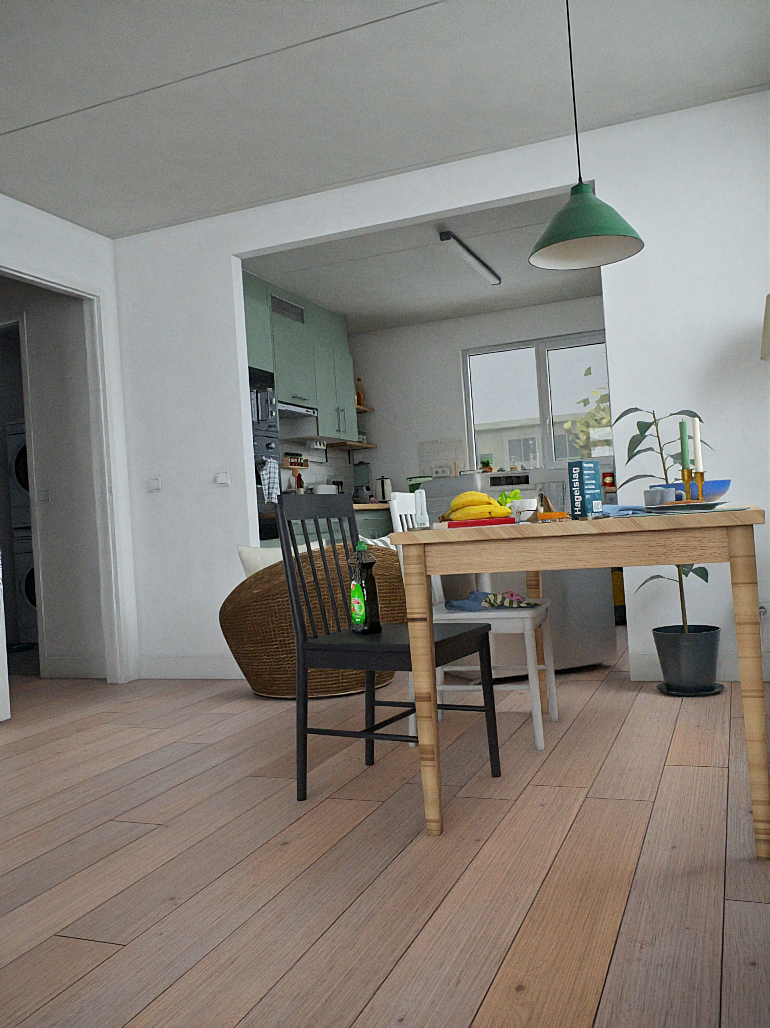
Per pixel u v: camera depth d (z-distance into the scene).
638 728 3.053
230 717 3.696
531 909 1.720
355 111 3.603
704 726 3.019
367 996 1.444
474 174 4.144
